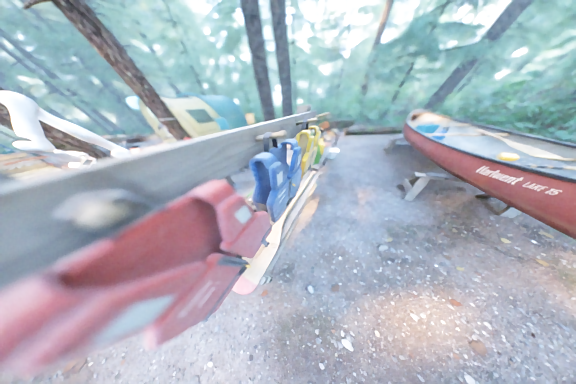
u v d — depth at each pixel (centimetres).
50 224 14.3
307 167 82.4
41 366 9.5
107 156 226.6
